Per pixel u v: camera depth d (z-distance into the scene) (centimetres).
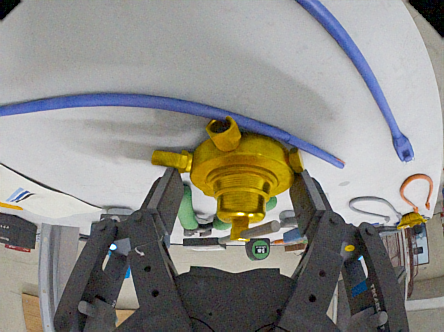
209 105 6.7
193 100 6.4
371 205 20.7
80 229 35.6
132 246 6.5
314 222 7.3
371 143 7.8
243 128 8.2
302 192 8.5
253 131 8.4
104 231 7.1
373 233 5.5
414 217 24.1
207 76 5.2
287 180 9.6
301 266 5.9
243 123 7.1
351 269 6.7
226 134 6.5
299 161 8.0
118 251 7.9
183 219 18.6
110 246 7.0
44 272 26.5
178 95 6.0
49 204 16.3
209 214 24.1
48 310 24.4
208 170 9.4
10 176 8.3
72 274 5.6
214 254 74.1
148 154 10.1
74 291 5.1
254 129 7.4
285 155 8.3
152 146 9.3
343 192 16.1
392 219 33.4
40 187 11.3
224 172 9.1
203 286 5.3
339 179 13.2
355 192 15.9
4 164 7.0
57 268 28.4
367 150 8.5
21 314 33.2
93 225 26.3
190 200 14.6
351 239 6.2
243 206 8.8
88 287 5.4
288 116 7.1
